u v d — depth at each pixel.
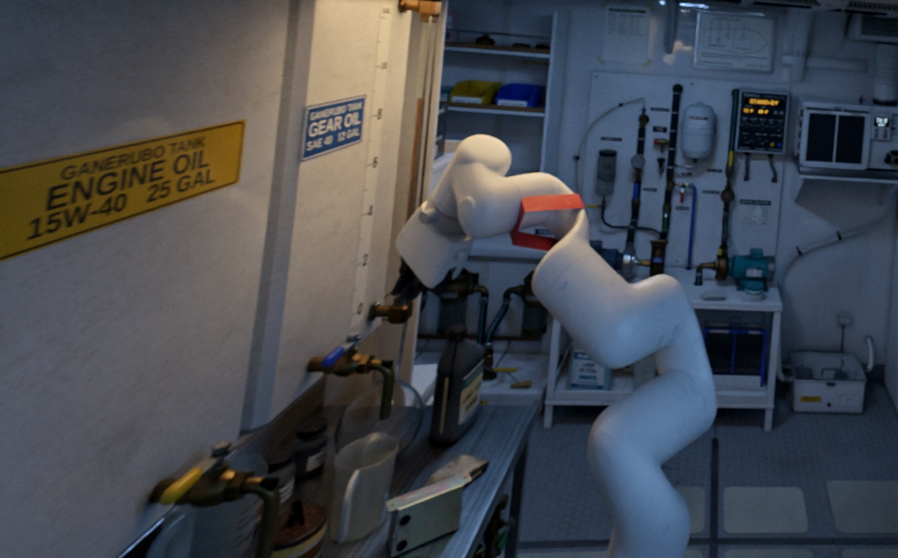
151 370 0.697
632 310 0.777
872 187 3.486
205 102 0.723
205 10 0.712
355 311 1.070
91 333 0.628
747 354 3.103
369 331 1.125
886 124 3.214
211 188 0.742
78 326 0.615
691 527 2.384
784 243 3.433
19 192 0.552
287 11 0.840
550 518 2.380
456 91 3.082
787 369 3.319
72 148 0.590
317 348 0.978
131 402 0.679
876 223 3.488
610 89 3.323
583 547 2.267
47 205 0.574
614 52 3.339
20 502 0.592
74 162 0.591
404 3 1.126
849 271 3.471
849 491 2.634
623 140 3.330
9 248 0.551
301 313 0.930
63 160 0.582
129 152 0.640
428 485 1.300
